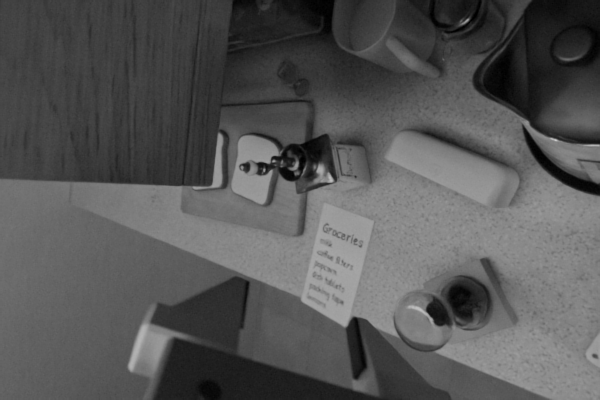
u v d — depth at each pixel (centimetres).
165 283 164.6
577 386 45.2
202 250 88.0
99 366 149.3
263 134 73.9
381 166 60.9
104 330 148.7
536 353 47.7
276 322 198.6
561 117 27.4
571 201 45.8
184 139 25.4
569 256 45.8
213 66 26.1
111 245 145.8
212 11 25.4
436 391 14.6
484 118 51.8
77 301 140.0
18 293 126.4
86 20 20.3
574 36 25.2
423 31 52.6
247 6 62.6
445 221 54.7
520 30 30.7
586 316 44.8
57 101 19.9
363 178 60.5
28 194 124.4
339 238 65.4
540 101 28.3
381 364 15.1
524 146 48.8
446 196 54.7
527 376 48.3
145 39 22.6
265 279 75.8
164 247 161.8
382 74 61.0
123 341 154.9
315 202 68.7
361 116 63.2
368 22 52.4
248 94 79.5
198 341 12.4
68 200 133.0
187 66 24.7
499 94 32.3
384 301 60.3
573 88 26.9
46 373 136.1
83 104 20.8
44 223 128.8
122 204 110.5
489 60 31.4
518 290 49.0
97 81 21.1
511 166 49.7
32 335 131.1
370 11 52.2
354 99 64.1
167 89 24.0
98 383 150.0
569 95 27.0
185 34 24.3
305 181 56.7
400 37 49.4
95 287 143.9
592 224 44.5
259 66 77.7
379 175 61.1
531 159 48.3
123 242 149.0
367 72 62.7
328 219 66.8
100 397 151.4
